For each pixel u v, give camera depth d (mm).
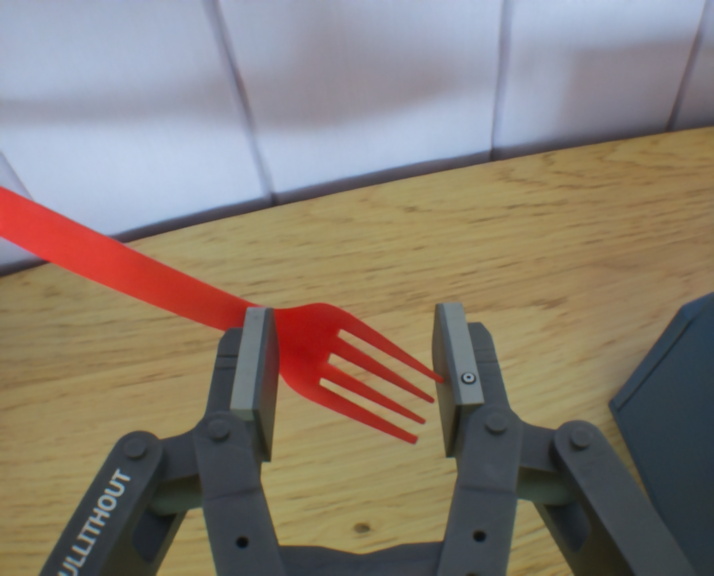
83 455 204
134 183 247
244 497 101
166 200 260
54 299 248
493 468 111
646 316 217
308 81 224
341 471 196
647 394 165
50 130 210
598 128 278
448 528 95
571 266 234
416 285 236
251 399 127
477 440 116
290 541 182
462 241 246
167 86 209
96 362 228
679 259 230
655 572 87
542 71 240
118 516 100
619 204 250
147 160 238
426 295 233
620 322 217
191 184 256
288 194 275
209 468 111
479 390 129
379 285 237
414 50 221
